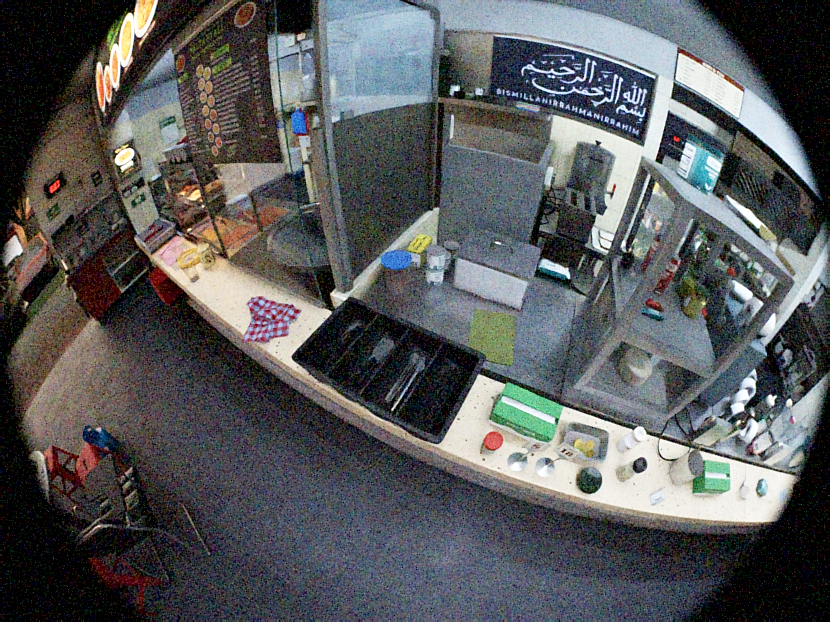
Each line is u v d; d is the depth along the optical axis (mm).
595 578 855
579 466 691
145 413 1460
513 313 1108
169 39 444
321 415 1675
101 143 1417
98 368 1631
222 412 1606
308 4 796
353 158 861
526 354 971
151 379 1686
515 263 1052
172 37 448
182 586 653
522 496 1242
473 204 1513
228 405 1649
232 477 1300
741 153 946
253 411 1644
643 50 874
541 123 1698
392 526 1217
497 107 1528
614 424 774
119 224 2036
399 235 1381
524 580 944
